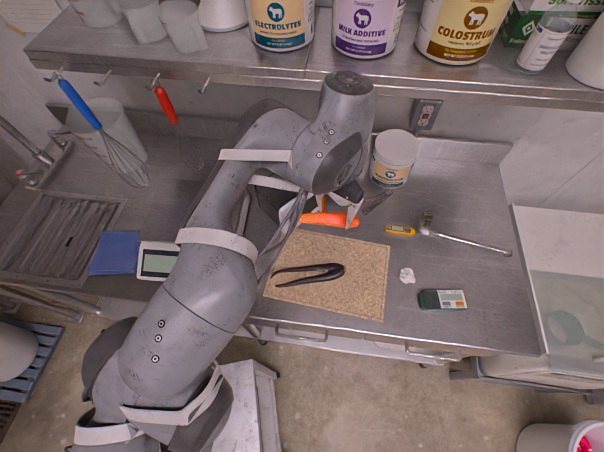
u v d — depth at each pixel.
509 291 0.909
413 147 1.001
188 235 0.380
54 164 1.154
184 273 0.349
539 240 1.150
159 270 0.905
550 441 1.246
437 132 1.085
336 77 0.416
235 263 0.362
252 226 1.031
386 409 1.530
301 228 1.025
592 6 0.601
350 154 0.415
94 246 1.007
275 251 0.984
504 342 0.838
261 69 0.656
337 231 1.018
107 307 1.562
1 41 1.002
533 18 0.622
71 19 0.758
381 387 1.578
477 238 0.999
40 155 1.106
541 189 1.268
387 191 1.085
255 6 0.608
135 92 1.112
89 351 0.399
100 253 0.970
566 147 1.066
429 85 0.636
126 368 0.323
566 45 0.659
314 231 1.019
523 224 1.185
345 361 1.642
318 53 0.674
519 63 0.625
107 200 1.090
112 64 0.696
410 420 1.505
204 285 0.340
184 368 0.332
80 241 1.075
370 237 1.005
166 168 1.163
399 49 0.678
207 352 0.344
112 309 1.556
